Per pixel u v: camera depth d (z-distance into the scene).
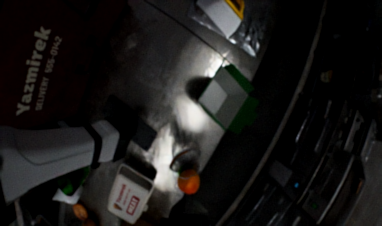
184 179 0.362
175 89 0.385
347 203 0.649
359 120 0.619
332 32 1.066
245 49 0.379
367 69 0.549
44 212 0.378
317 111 0.992
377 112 0.494
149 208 0.443
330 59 1.122
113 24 0.326
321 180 0.724
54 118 0.261
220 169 1.434
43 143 0.107
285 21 1.216
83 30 0.235
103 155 0.210
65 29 0.186
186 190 0.356
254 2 0.354
